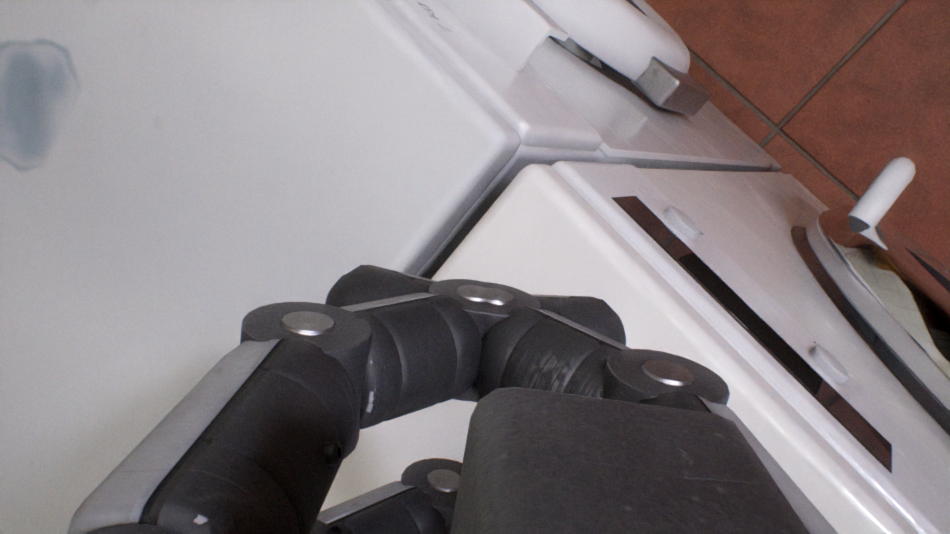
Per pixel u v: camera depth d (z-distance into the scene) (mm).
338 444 87
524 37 363
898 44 956
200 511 65
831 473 244
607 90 532
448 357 118
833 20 986
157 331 381
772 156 1037
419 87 297
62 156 400
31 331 429
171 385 380
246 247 347
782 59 1019
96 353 405
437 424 310
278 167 334
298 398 87
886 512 242
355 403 100
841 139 996
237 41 337
